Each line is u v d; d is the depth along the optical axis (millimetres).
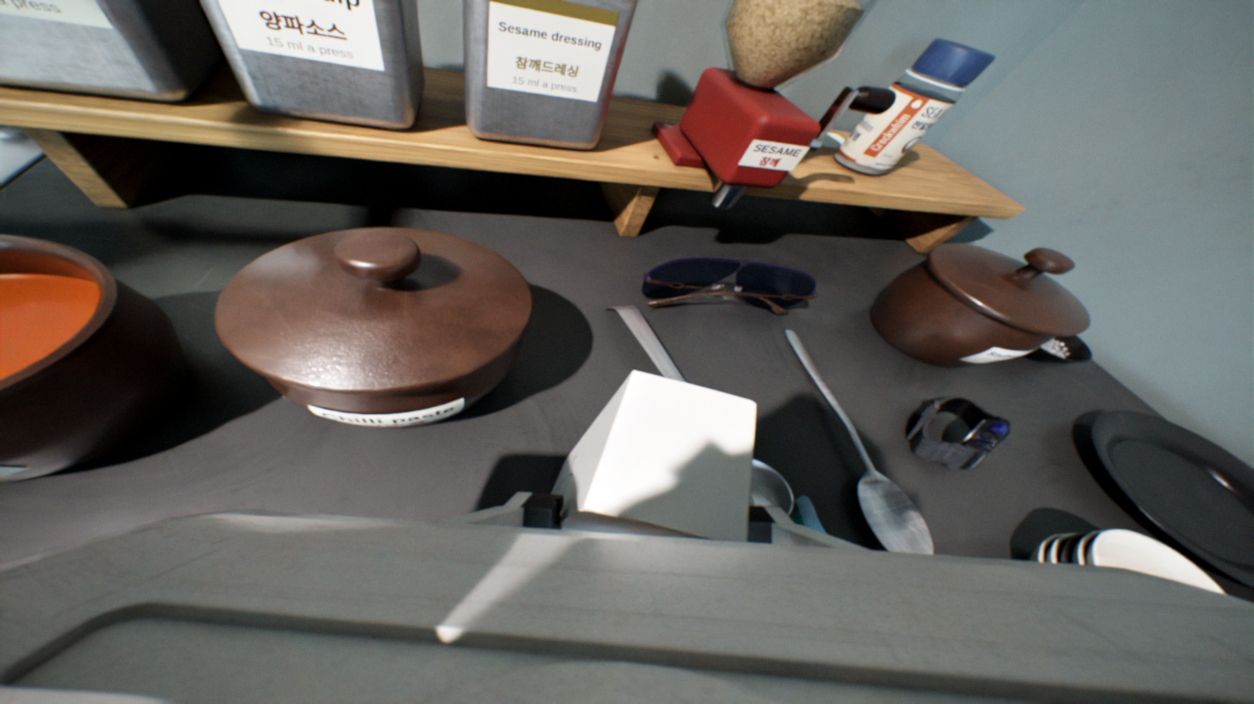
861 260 489
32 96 238
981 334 324
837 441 297
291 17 227
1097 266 455
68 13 212
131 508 188
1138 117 426
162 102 261
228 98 280
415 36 284
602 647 56
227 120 262
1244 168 368
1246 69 367
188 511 191
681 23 419
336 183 384
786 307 381
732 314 371
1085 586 74
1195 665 55
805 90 505
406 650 56
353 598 65
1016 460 320
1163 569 232
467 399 208
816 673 53
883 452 298
